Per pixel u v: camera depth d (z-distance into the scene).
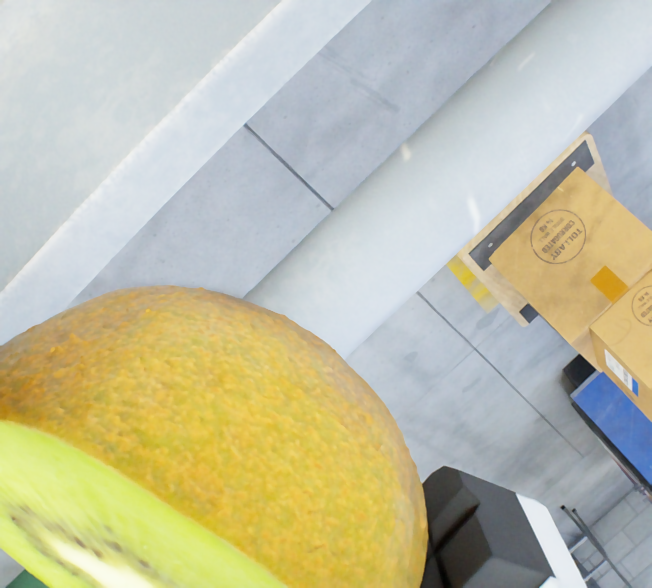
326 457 0.068
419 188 0.199
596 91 0.197
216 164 1.329
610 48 0.193
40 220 0.133
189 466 0.063
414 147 0.204
